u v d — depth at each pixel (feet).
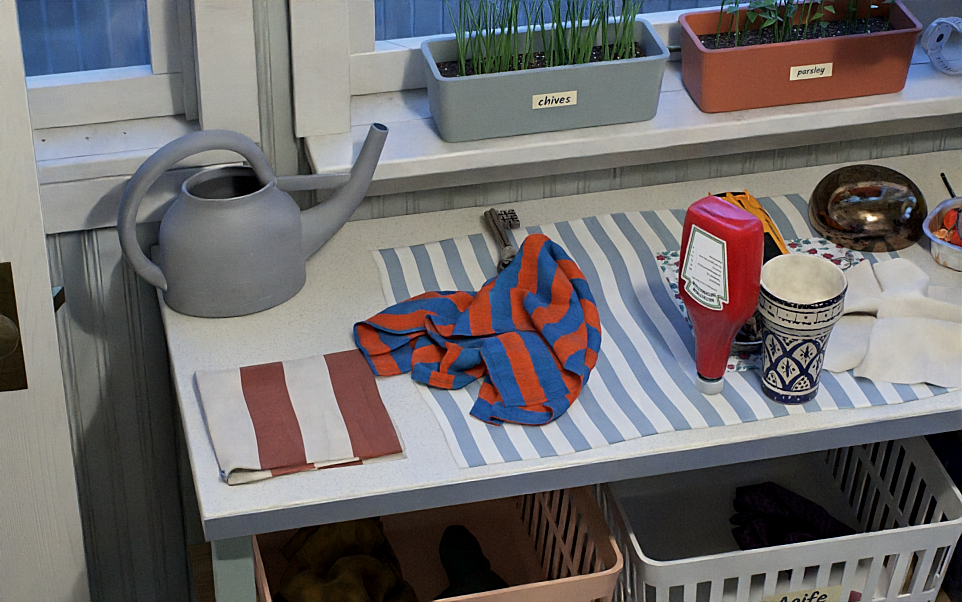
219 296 7.157
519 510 8.238
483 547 8.258
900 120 8.054
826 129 7.995
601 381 6.929
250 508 6.382
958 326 7.055
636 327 7.191
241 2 7.117
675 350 7.079
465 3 7.260
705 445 6.670
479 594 6.936
